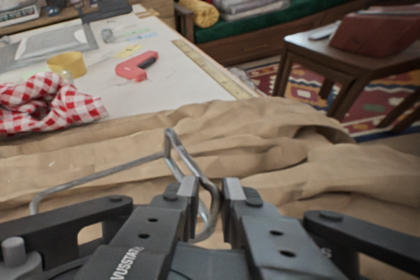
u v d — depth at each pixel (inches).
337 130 13.31
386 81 66.17
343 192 10.41
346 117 59.50
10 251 2.51
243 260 2.21
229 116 14.41
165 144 6.28
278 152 11.64
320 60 47.49
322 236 2.82
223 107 14.68
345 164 9.94
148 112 18.59
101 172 7.31
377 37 40.85
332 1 75.37
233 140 12.30
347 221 2.87
